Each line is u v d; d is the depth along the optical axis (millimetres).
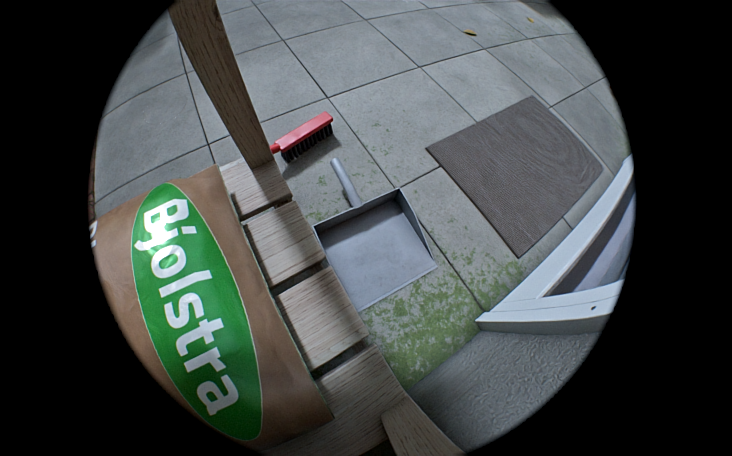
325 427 246
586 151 773
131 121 685
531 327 348
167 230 231
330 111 749
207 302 212
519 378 272
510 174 690
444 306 524
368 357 285
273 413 189
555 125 812
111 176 594
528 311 379
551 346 286
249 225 347
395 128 740
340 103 770
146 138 659
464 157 703
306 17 1002
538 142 762
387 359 469
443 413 303
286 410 198
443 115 782
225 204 304
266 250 333
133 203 250
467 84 871
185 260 222
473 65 932
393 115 764
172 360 180
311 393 223
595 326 233
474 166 691
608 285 263
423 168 682
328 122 652
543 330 325
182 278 215
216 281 232
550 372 238
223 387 180
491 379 312
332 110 752
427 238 590
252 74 805
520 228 615
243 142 333
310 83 802
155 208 244
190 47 198
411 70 875
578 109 891
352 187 549
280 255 332
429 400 361
